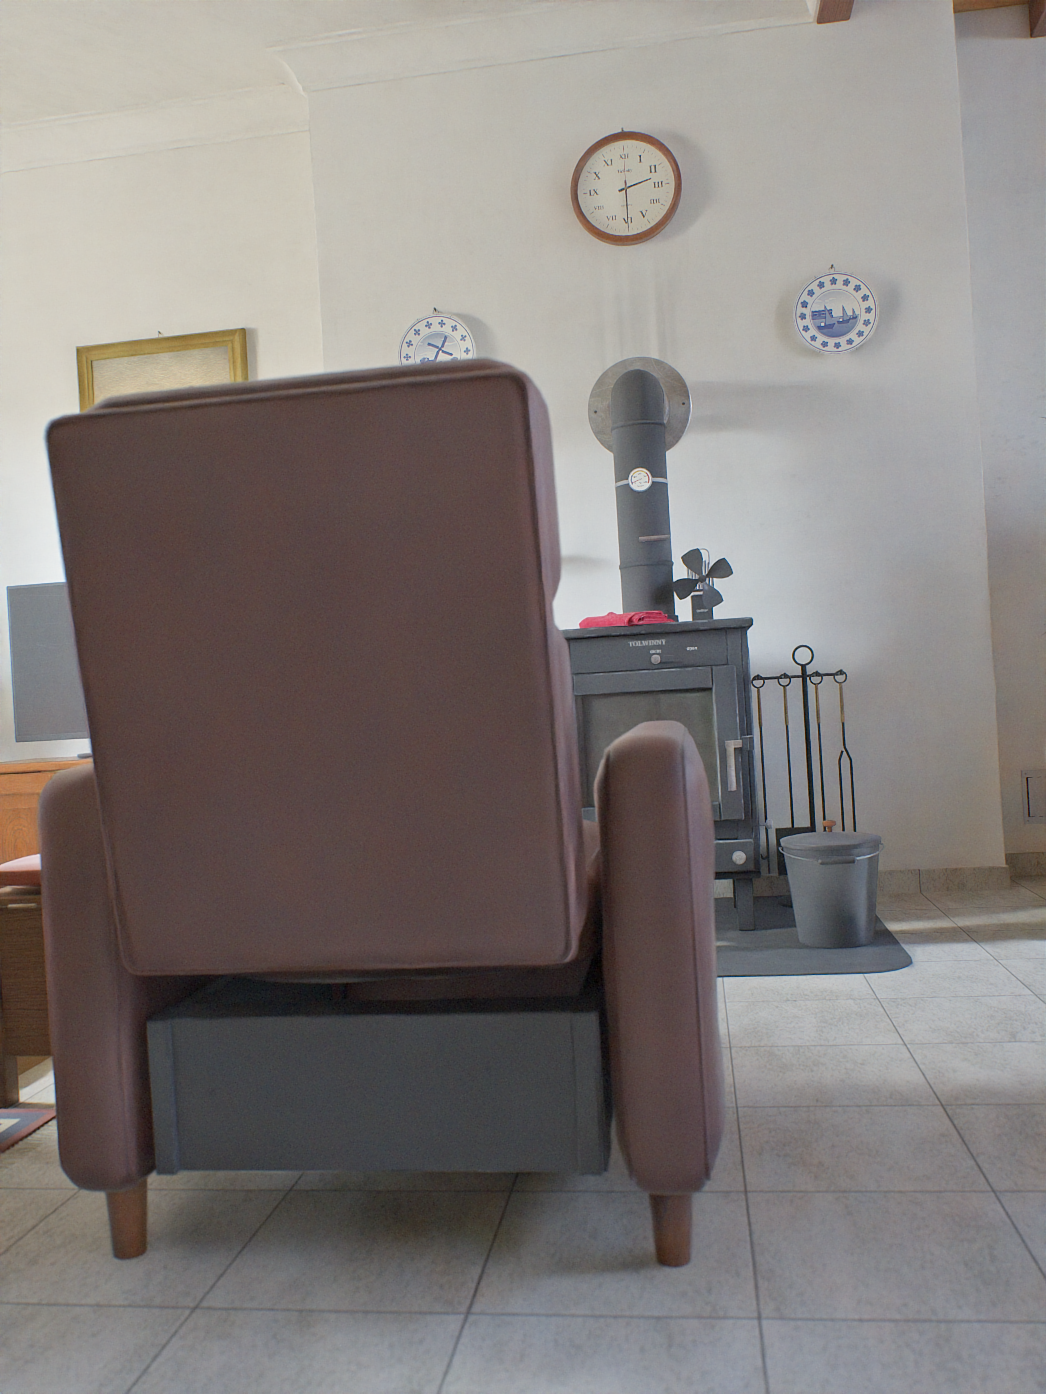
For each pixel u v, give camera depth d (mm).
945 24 3437
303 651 1180
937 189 3446
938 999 2315
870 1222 1381
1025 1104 1726
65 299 4106
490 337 3645
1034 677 3650
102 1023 1335
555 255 3613
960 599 3450
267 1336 1206
